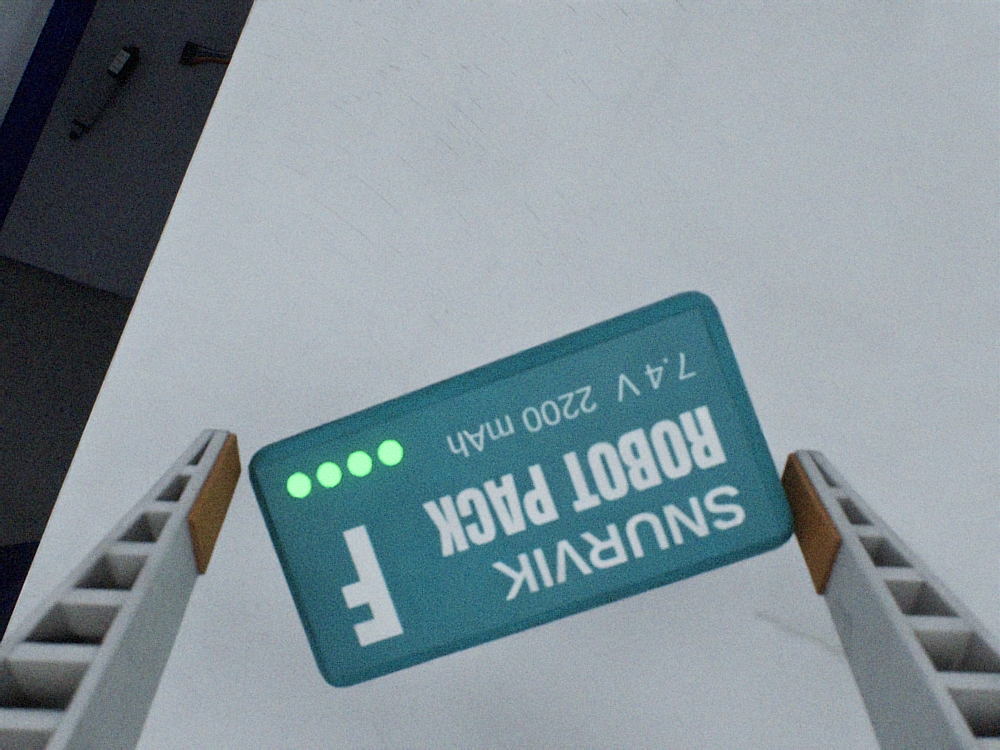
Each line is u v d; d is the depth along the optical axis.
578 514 0.125
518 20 0.329
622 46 0.328
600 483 0.124
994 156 0.322
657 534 0.123
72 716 0.084
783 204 0.320
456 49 0.328
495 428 0.126
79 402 1.116
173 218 0.320
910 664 0.096
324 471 0.129
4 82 0.358
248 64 0.327
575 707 0.298
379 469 0.128
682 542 0.123
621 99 0.325
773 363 0.313
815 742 0.297
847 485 0.125
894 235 0.318
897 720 0.098
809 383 0.312
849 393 0.311
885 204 0.320
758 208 0.320
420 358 0.313
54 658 0.091
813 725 0.297
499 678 0.300
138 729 0.099
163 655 0.106
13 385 1.119
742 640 0.301
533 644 0.301
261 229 0.319
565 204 0.320
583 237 0.319
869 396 0.311
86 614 0.099
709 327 0.122
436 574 0.128
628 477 0.124
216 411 0.311
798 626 0.301
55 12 0.411
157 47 0.966
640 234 0.319
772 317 0.315
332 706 0.299
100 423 0.311
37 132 0.502
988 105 0.324
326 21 0.329
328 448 0.129
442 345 0.314
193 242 0.319
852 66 0.326
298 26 0.329
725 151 0.322
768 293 0.316
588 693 0.299
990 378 0.312
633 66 0.327
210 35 0.967
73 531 0.306
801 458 0.131
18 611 0.303
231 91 0.326
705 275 0.317
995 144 0.322
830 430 0.310
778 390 0.311
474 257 0.318
